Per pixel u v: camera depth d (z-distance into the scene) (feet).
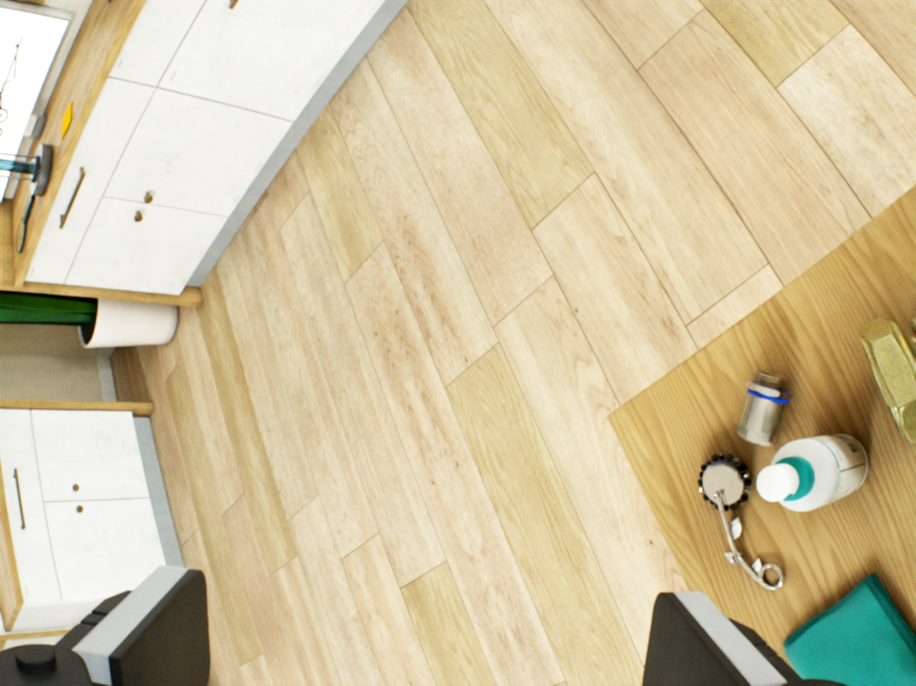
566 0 5.179
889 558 1.434
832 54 3.769
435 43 6.176
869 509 1.479
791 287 1.636
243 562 8.129
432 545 5.980
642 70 4.720
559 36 5.223
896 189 3.540
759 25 4.100
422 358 6.137
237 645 8.248
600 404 4.912
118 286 8.144
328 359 7.053
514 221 5.488
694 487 1.799
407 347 6.270
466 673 5.668
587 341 5.007
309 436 7.236
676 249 4.542
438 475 5.959
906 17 3.404
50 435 8.752
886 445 1.460
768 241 4.105
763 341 1.685
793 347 1.630
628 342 4.779
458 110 5.944
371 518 6.531
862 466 1.432
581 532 4.975
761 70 4.109
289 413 7.499
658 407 1.882
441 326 5.991
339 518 6.861
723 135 4.308
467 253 5.817
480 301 5.708
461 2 5.968
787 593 1.604
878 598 1.414
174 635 0.321
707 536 1.765
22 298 8.010
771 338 1.670
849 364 1.531
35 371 10.405
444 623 5.859
